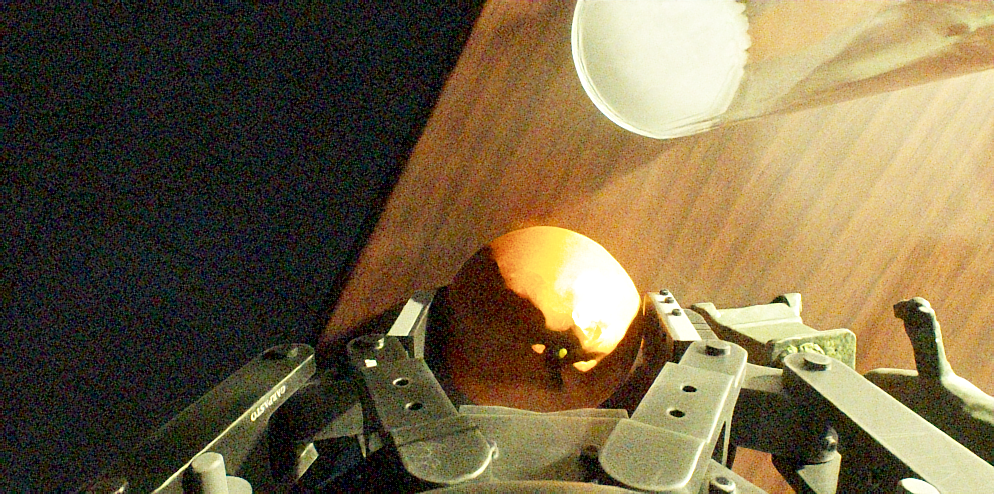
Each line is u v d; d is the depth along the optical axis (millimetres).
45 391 945
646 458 76
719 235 199
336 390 126
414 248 188
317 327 189
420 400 97
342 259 975
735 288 202
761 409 118
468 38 183
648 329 163
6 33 884
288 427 125
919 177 205
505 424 100
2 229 912
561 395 149
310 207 960
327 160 955
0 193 906
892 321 210
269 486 111
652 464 75
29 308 929
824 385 109
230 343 969
